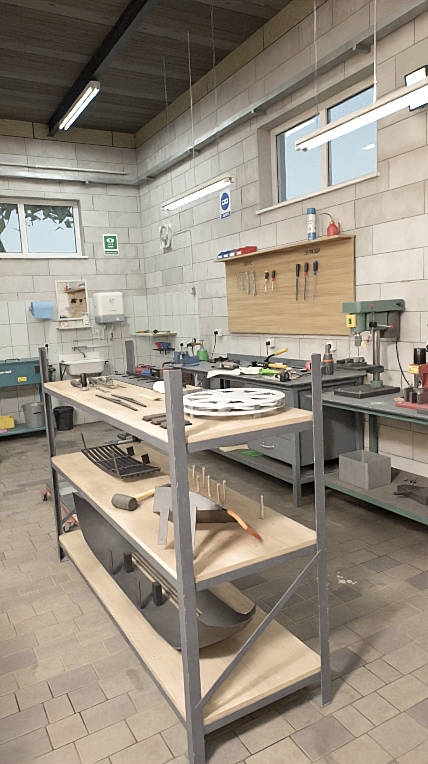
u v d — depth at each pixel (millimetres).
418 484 3463
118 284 7236
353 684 2052
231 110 5136
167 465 2833
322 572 1888
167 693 1858
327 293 4211
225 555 1774
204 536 1930
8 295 6588
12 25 4383
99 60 4910
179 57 5066
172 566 1719
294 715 1915
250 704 1793
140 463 2849
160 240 6717
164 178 6541
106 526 3100
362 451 3705
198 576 1651
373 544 3194
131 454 3007
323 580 1893
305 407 3811
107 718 1950
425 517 2944
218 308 5776
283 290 4692
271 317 4892
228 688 1845
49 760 1787
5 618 2631
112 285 7198
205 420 1806
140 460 2957
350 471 3519
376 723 1862
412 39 3356
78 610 2660
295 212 4492
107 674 2182
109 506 2281
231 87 5095
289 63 4354
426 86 2632
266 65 4609
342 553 3100
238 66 4959
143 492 2433
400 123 3496
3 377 6099
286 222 4610
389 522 3494
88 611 2645
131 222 7241
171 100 6076
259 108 4624
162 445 1643
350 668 2140
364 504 3820
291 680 1873
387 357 3807
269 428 1724
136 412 2018
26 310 6703
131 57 5013
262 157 4879
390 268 3694
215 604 2279
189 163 5960
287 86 4221
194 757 1700
